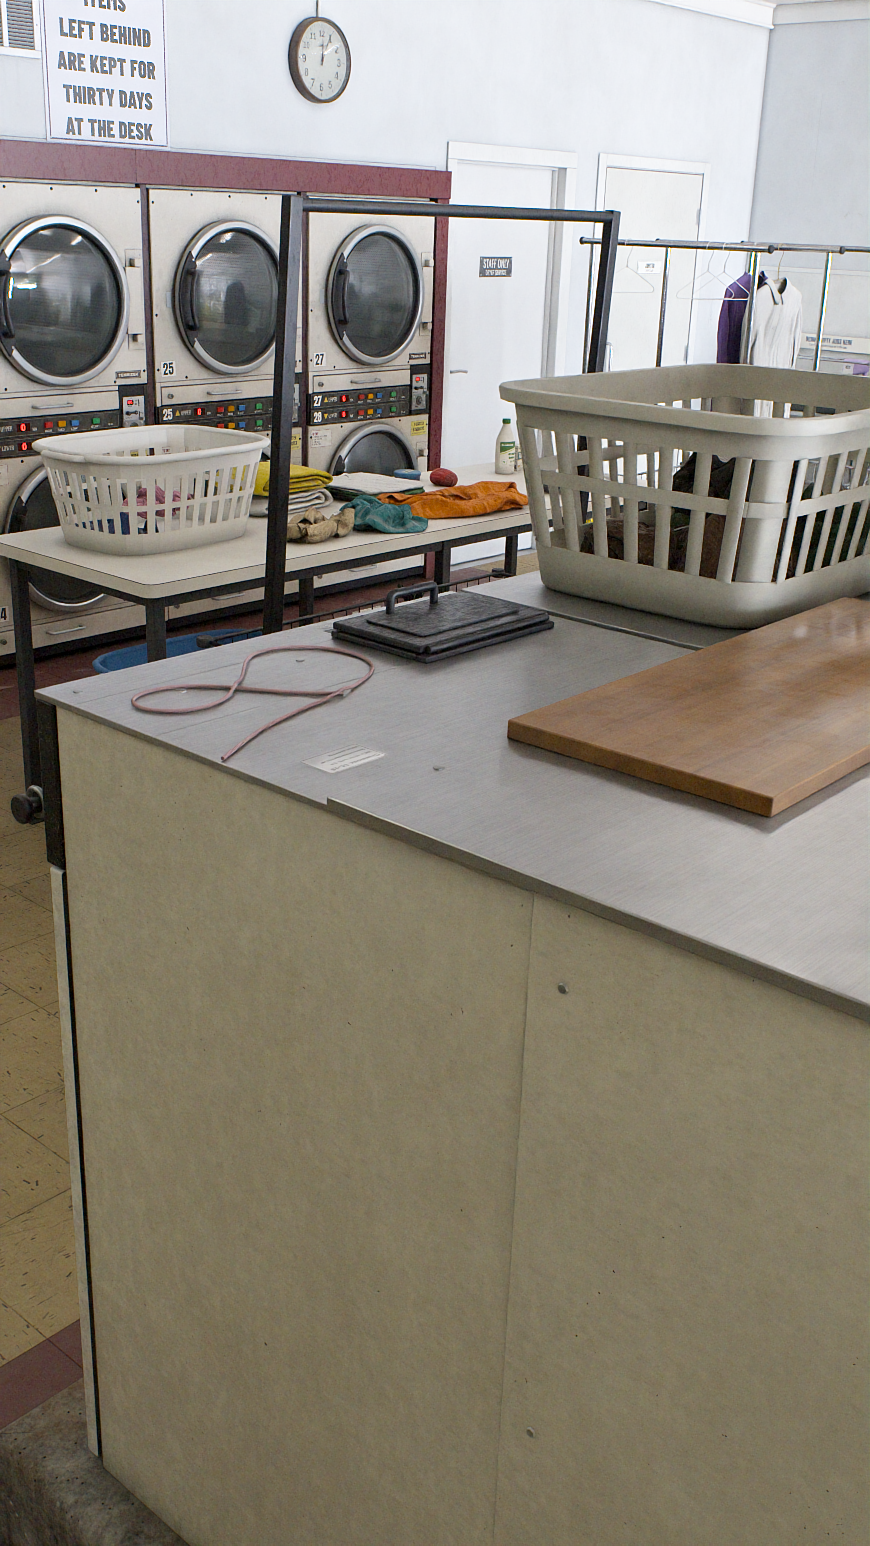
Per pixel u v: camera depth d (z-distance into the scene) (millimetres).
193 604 6442
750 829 1199
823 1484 1072
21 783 4710
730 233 8892
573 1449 1248
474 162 7144
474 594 1895
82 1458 1885
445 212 3603
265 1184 1468
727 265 8959
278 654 1675
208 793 1371
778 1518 1110
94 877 1540
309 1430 1526
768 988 996
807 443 1725
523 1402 1277
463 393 7568
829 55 8446
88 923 1571
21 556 4027
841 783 1306
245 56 5928
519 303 7714
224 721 1450
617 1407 1199
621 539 1957
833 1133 990
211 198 5960
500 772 1303
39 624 5880
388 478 4997
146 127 5666
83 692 1521
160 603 3782
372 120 6522
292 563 4027
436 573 4615
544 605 1930
